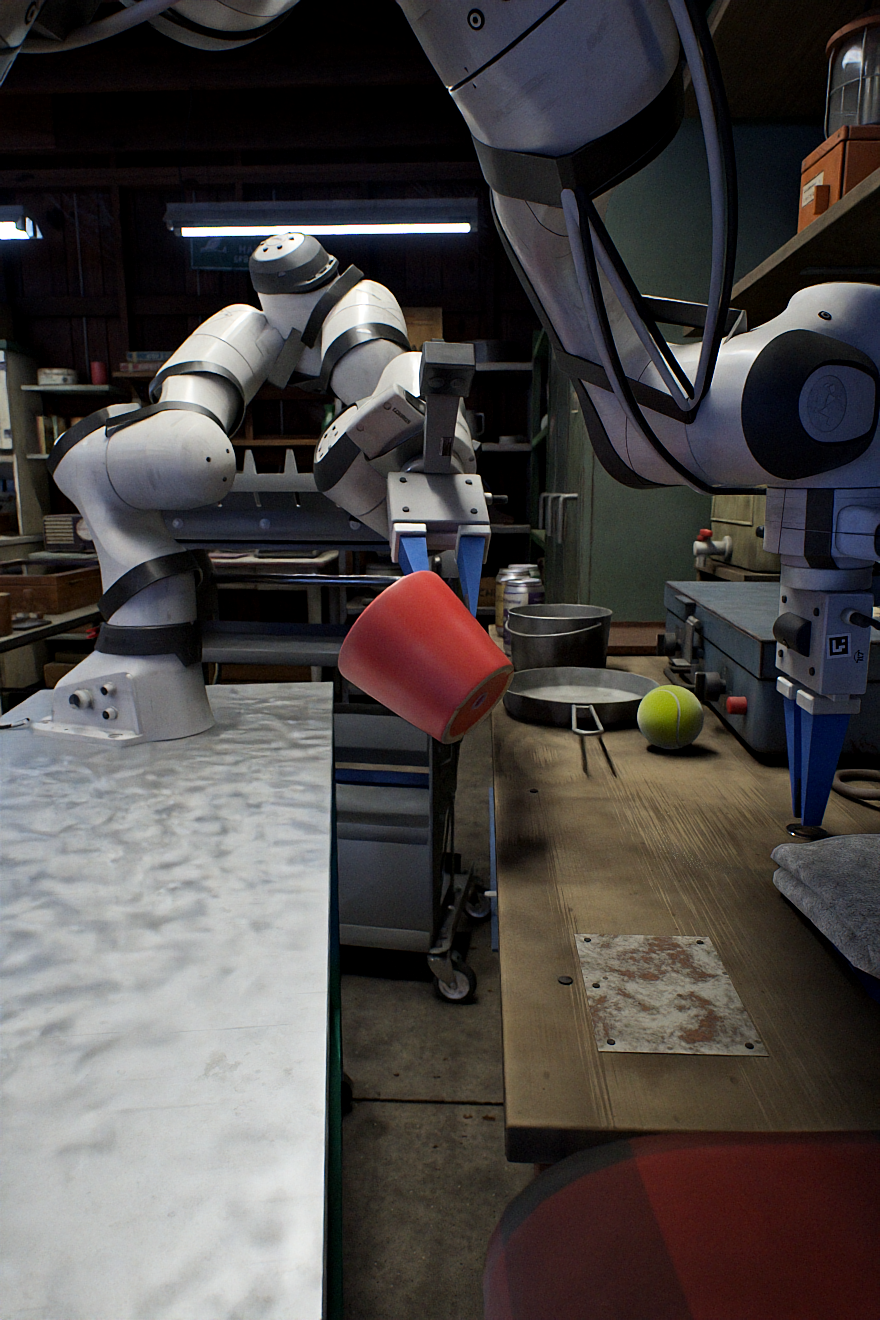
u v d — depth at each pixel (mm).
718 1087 384
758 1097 377
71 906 633
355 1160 1383
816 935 515
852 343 540
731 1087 384
